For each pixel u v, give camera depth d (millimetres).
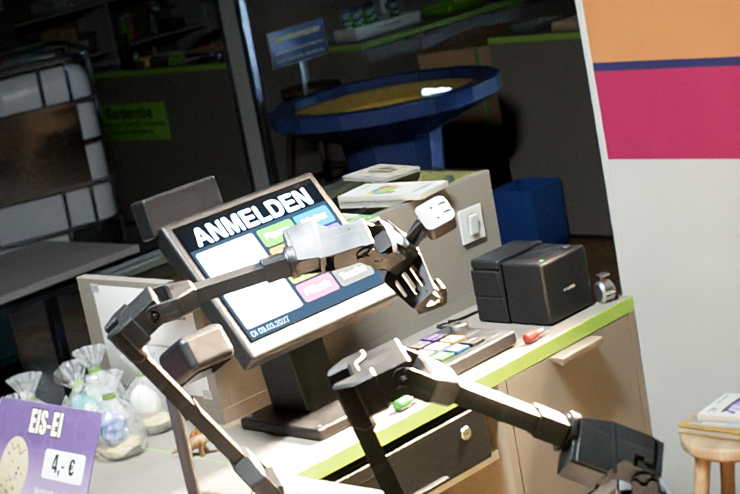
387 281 2520
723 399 3727
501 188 8109
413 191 3555
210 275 3028
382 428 3045
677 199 4228
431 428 3145
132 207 3067
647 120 4224
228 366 3230
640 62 4188
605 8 4214
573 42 7821
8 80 8833
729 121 4054
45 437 2706
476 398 1849
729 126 4058
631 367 3543
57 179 8903
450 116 7196
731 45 3989
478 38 9178
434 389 1808
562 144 8039
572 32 7809
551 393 3365
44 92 8851
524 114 8147
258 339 2995
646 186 4284
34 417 2737
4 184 8826
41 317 8652
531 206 7900
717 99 4061
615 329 3501
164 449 3153
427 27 9673
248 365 2983
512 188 8173
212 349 2687
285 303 3069
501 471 3312
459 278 3662
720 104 4059
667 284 4324
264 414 3171
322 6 9733
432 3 10352
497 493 3337
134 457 3139
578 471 1864
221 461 3032
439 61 8938
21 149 8824
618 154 4317
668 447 4469
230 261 3067
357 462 3036
